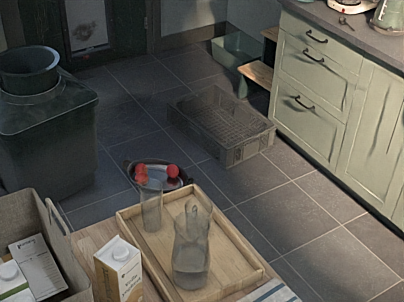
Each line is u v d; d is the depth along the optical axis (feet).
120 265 3.492
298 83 9.331
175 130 10.750
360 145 8.497
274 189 9.420
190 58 13.210
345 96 8.405
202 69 12.786
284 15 9.080
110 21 12.189
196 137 10.282
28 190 3.927
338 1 8.414
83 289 3.526
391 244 8.462
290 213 8.950
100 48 12.536
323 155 9.396
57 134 8.087
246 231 8.587
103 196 9.135
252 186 9.465
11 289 3.307
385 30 7.733
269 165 9.952
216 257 4.413
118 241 3.658
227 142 10.440
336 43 8.210
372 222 8.841
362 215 8.966
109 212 8.832
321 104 8.971
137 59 13.082
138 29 12.781
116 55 12.843
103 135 10.537
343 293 7.673
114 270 3.468
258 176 9.689
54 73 7.877
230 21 14.012
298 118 9.690
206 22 13.815
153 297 4.100
